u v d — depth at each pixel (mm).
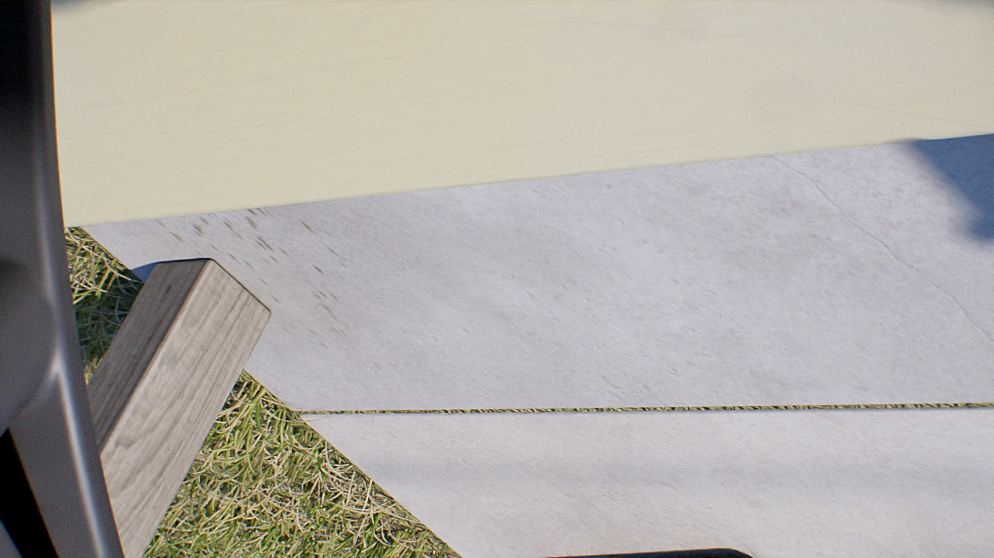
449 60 373
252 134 419
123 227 2393
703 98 354
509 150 388
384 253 2212
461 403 2414
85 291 2573
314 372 2497
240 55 398
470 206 2075
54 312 213
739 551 2441
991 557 2227
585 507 2504
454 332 2288
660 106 360
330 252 2254
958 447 2079
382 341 2369
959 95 328
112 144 444
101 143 445
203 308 2354
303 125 409
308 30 383
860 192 1815
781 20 330
